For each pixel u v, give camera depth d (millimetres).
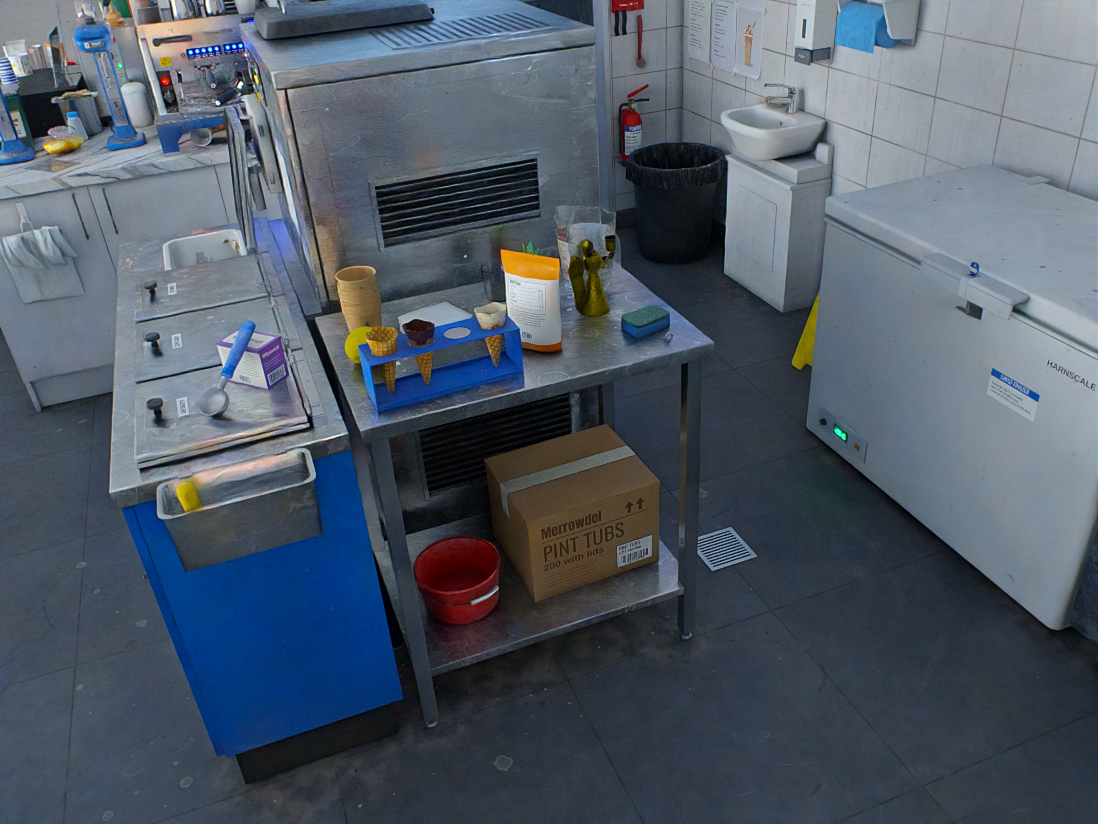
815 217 3858
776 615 2504
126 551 2921
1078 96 2650
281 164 2334
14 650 2578
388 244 2225
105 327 3637
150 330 2134
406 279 2290
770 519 2851
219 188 3545
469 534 2575
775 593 2576
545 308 1924
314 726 2095
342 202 2139
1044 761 2071
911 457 2682
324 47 2157
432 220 2236
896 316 2594
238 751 2049
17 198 3313
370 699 2118
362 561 1924
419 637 2094
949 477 2548
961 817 1969
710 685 2315
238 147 2391
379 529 2509
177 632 1843
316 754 2177
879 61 3373
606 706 2280
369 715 2179
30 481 3296
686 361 1972
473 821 2035
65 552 2937
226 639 1894
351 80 2024
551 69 2168
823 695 2266
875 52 3382
